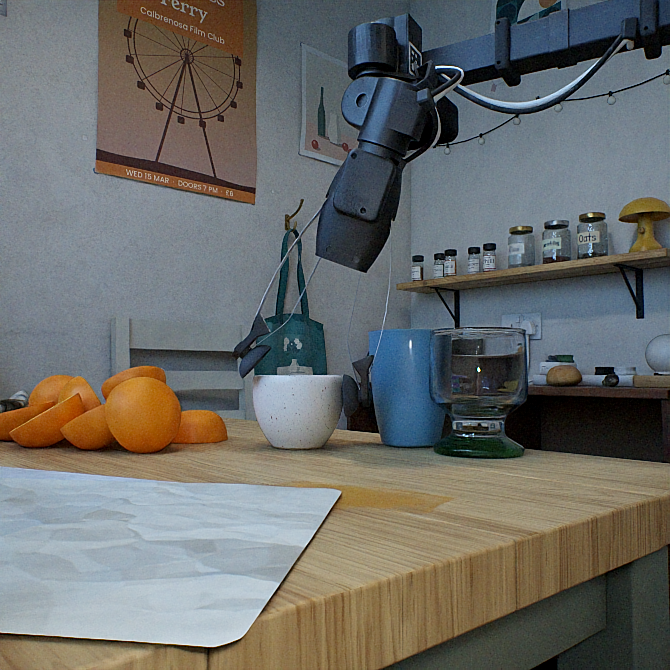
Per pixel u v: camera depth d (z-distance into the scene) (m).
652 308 1.804
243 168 1.975
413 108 0.547
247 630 0.180
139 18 1.774
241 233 1.971
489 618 0.271
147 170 1.767
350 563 0.249
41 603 0.199
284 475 0.460
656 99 1.821
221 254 1.921
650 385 1.572
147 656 0.171
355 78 0.595
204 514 0.325
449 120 0.595
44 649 0.171
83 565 0.238
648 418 1.774
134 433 0.565
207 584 0.218
